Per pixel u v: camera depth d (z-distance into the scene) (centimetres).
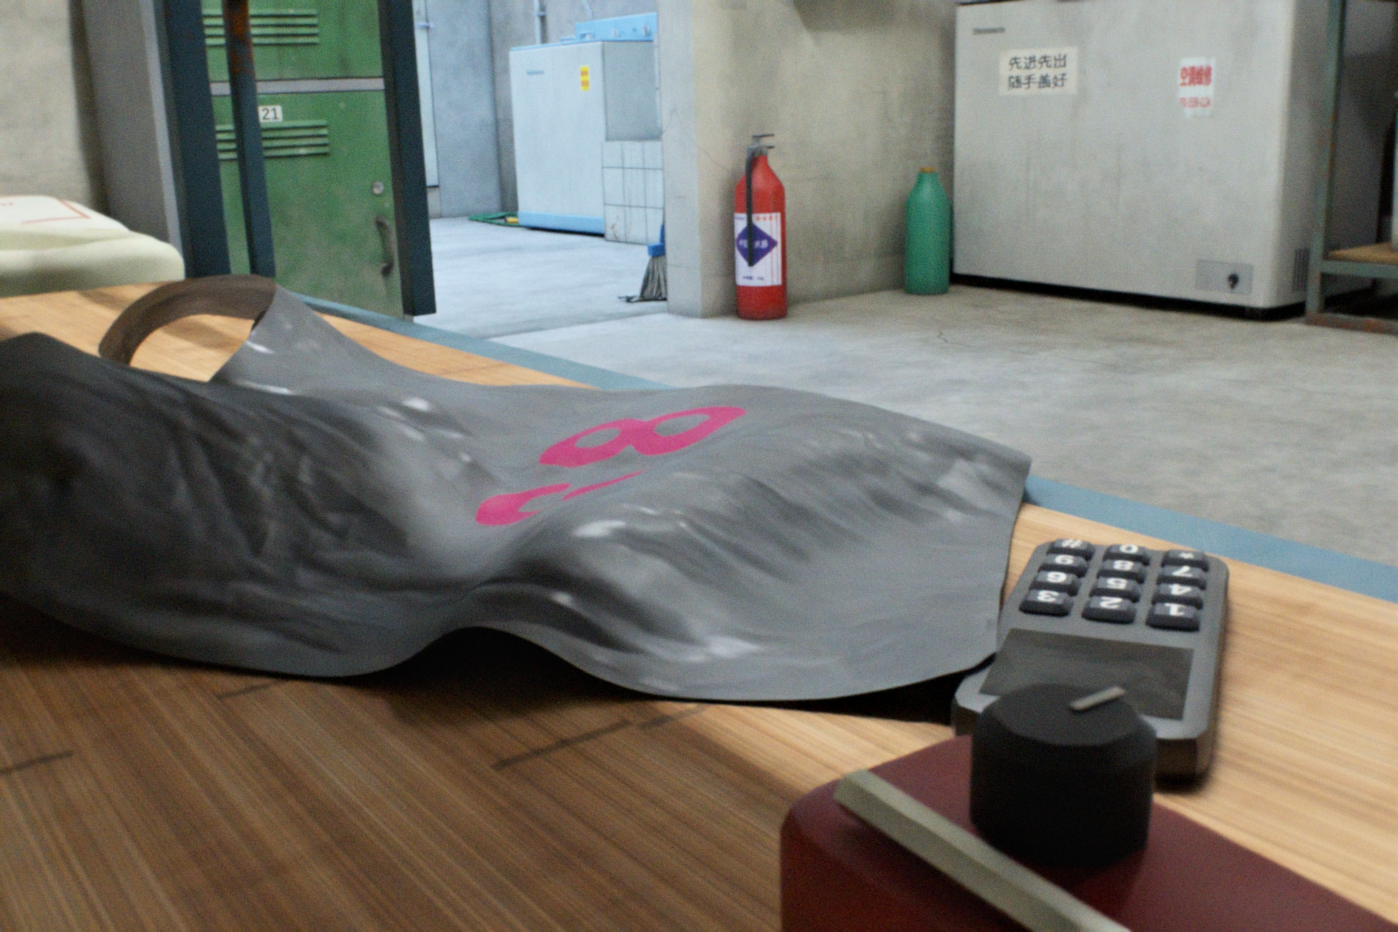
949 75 382.8
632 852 26.2
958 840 12.0
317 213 238.7
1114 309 340.9
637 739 30.9
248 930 24.0
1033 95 353.0
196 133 124.1
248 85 119.9
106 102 241.6
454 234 607.8
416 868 25.9
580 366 78.0
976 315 338.0
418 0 669.4
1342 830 25.9
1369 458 198.5
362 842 26.9
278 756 30.6
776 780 28.8
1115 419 227.2
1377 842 25.4
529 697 33.3
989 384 257.6
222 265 128.0
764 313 339.7
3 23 236.9
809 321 336.9
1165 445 209.6
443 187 698.3
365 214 244.1
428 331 92.3
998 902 11.3
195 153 124.4
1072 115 344.3
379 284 248.5
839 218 367.9
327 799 28.6
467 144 701.7
